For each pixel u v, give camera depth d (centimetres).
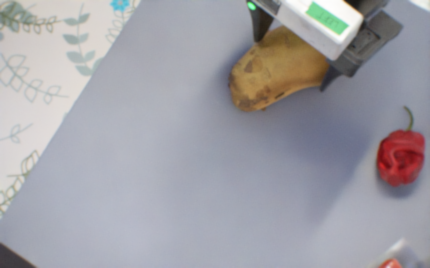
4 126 90.6
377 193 88.5
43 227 87.5
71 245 87.1
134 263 86.6
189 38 92.9
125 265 86.6
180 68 92.0
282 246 87.1
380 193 88.5
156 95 91.2
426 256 86.8
